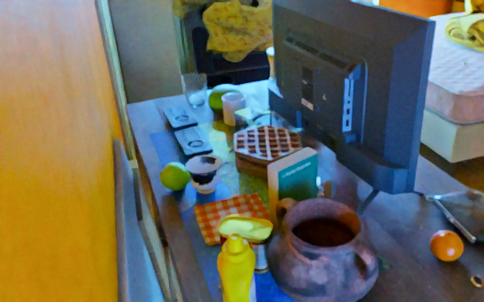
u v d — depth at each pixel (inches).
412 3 173.47
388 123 38.18
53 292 16.69
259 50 125.05
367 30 38.14
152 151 51.46
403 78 35.78
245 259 26.66
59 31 29.27
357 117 41.88
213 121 58.07
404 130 37.39
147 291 46.66
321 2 44.04
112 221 41.03
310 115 47.54
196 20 123.02
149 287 48.82
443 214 40.12
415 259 35.29
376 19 37.40
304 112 48.59
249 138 47.35
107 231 36.06
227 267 26.44
